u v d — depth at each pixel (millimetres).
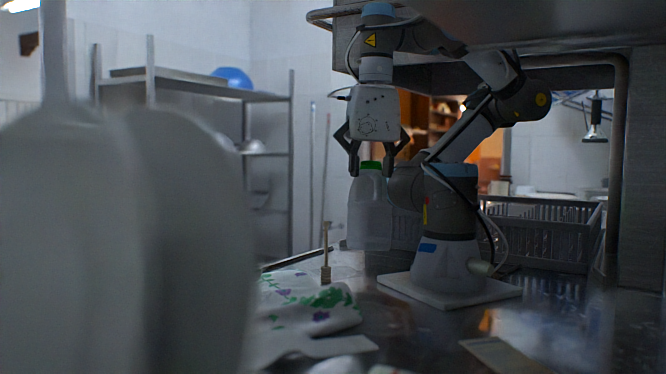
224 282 219
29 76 6950
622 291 834
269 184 3891
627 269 854
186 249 254
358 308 656
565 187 2738
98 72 2766
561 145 2737
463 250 777
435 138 7690
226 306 214
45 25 2775
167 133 282
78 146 228
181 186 263
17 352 219
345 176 3507
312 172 3267
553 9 473
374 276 902
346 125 883
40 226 245
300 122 3694
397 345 588
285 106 3761
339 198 3545
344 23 1109
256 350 547
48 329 211
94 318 181
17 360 217
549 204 1421
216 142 252
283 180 3812
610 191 1118
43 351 208
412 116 6763
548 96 864
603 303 763
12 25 6726
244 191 230
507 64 820
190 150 265
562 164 2739
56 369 198
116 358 163
